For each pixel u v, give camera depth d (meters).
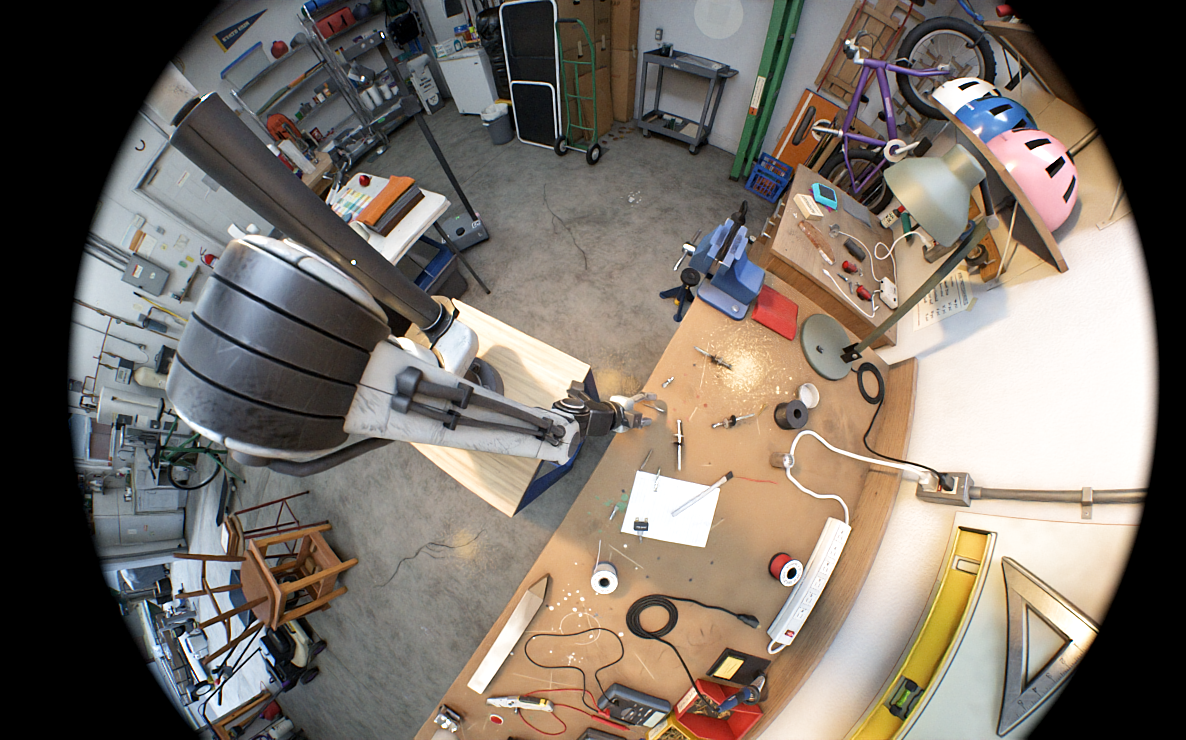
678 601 0.401
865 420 0.489
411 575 1.114
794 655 0.325
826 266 0.598
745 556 0.422
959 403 0.297
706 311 0.546
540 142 2.022
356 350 0.060
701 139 1.824
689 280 1.247
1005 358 0.206
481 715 0.305
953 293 0.366
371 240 0.810
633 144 2.008
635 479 0.460
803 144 1.449
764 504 0.447
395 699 0.813
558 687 0.343
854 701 0.169
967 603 0.117
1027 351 0.158
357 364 0.063
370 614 1.004
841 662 0.247
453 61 1.502
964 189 0.115
